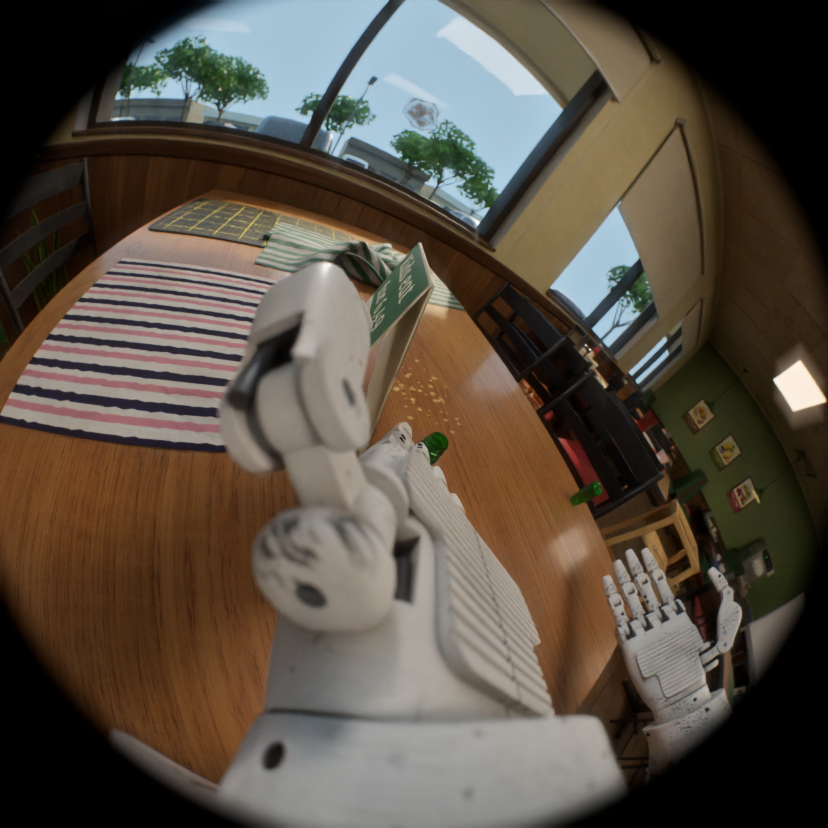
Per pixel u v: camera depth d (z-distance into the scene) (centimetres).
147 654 5.4
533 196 83.5
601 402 63.7
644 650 10.5
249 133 46.5
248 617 10.1
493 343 99.2
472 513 23.3
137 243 21.8
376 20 22.3
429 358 38.1
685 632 9.2
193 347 18.8
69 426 8.8
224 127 41.0
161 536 10.1
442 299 61.2
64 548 5.3
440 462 25.6
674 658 8.0
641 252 111.3
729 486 234.4
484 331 102.4
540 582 21.2
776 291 64.9
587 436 65.6
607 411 62.3
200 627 8.3
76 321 11.9
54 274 28.4
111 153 22.8
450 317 55.4
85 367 11.3
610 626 20.5
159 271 21.4
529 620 5.8
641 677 8.7
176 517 11.3
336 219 77.7
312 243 43.2
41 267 15.6
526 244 103.4
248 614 10.2
